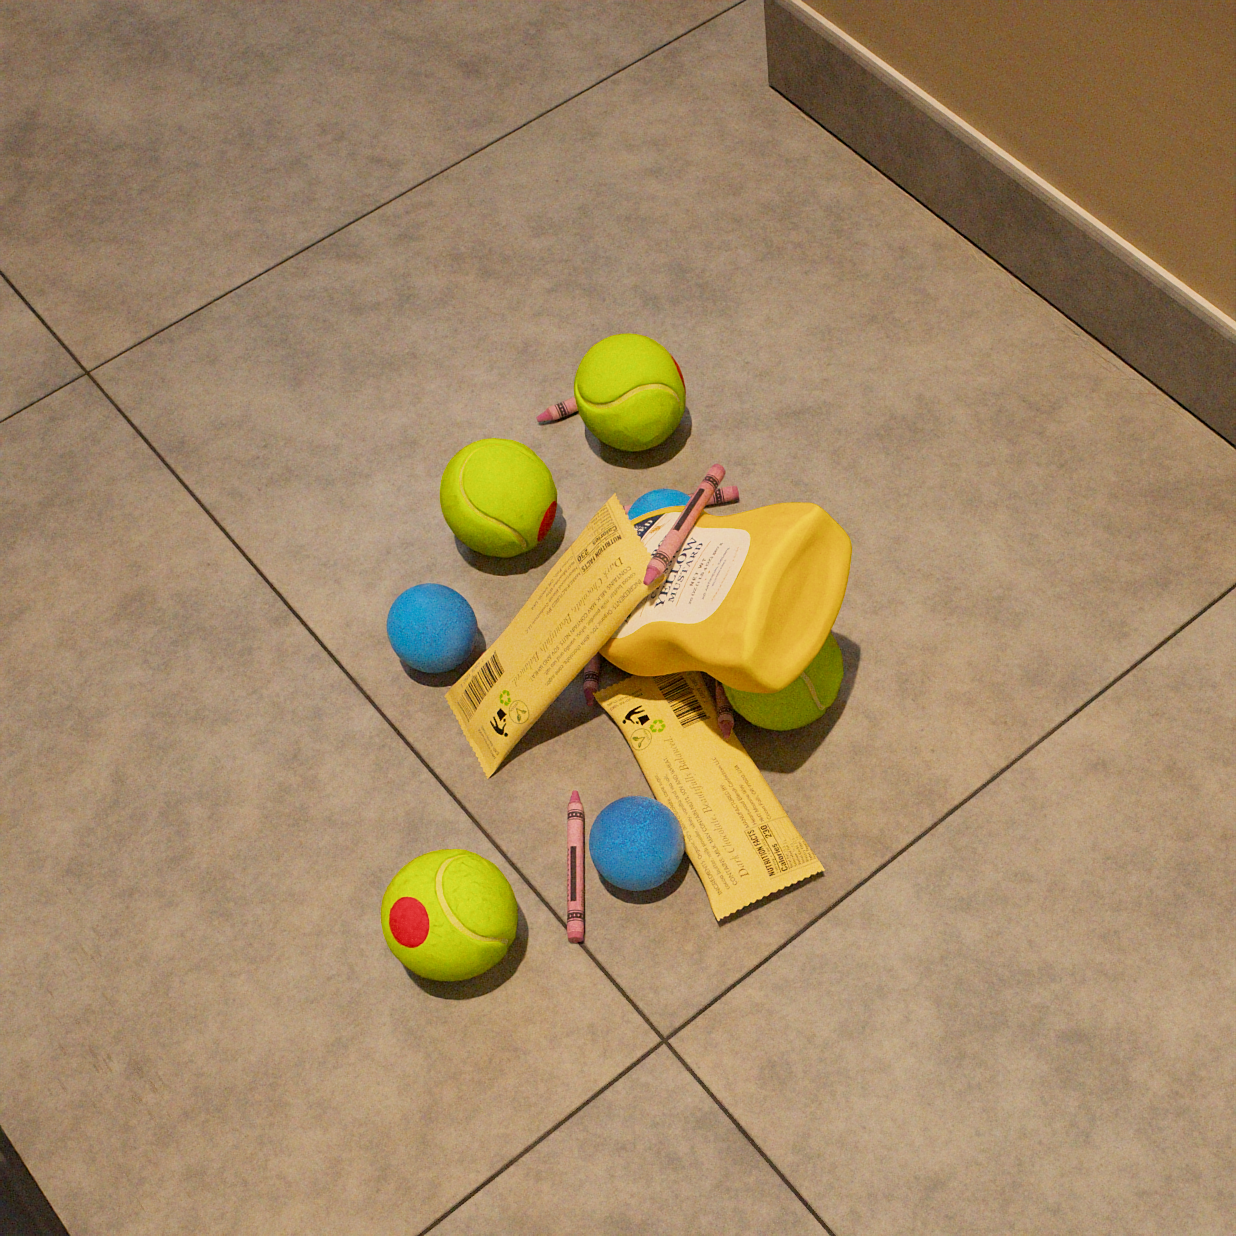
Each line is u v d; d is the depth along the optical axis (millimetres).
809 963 752
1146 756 801
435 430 908
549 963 754
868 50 940
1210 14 720
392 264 969
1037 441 896
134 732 818
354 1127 719
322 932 764
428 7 1080
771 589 693
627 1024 740
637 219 983
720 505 879
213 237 983
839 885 771
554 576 768
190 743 814
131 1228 700
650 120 1024
